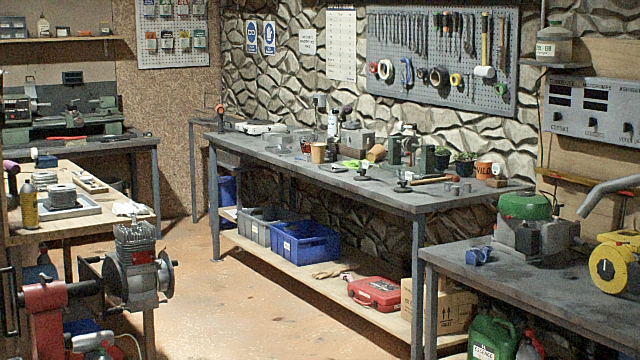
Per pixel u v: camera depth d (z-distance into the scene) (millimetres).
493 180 4057
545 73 3756
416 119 4825
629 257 3035
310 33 5734
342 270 5020
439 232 4760
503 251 3639
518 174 4157
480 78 4286
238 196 6070
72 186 3668
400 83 4884
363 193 4085
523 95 4065
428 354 3791
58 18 6343
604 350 3809
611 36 3575
